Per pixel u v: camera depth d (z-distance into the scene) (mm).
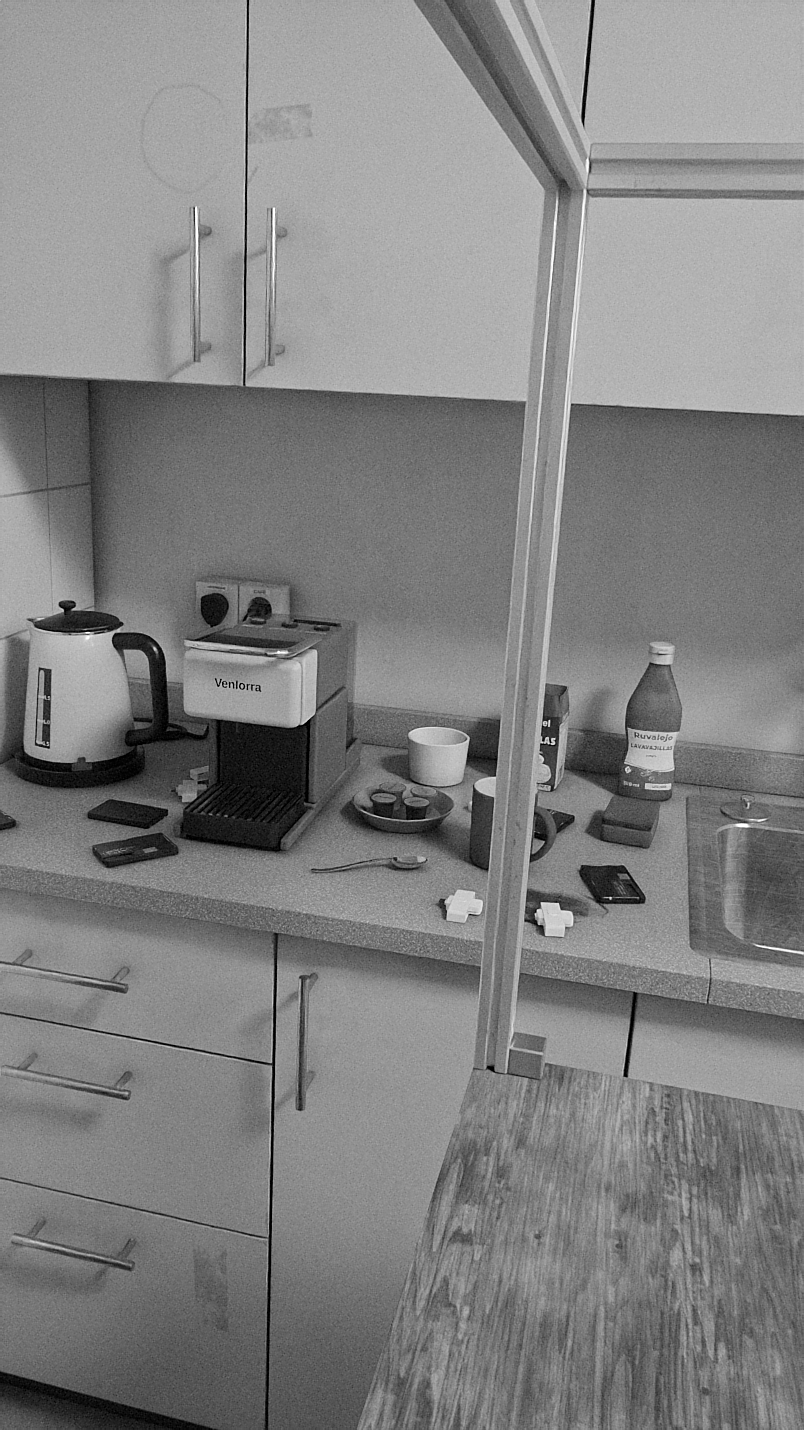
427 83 1199
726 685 1633
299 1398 1430
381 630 1737
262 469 1713
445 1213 797
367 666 1759
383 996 1237
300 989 1210
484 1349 686
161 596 1811
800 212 1148
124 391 1732
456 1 419
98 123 1294
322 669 1398
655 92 1150
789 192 730
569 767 1698
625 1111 921
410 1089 1262
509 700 869
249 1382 1443
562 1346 691
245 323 1324
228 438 1712
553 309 790
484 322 1252
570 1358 683
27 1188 1444
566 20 1152
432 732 1652
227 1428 1475
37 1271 1480
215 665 1324
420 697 1752
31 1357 1527
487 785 1362
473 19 438
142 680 1844
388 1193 1309
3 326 1390
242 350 1326
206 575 1783
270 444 1699
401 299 1267
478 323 1254
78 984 1280
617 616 1644
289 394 1671
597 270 1209
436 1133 1270
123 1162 1393
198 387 1702
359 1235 1336
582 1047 1195
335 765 1512
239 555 1760
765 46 1116
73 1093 1382
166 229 1309
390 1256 1333
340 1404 1416
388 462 1663
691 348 1208
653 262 1194
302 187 1259
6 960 1351
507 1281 739
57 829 1384
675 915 1238
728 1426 643
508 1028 948
